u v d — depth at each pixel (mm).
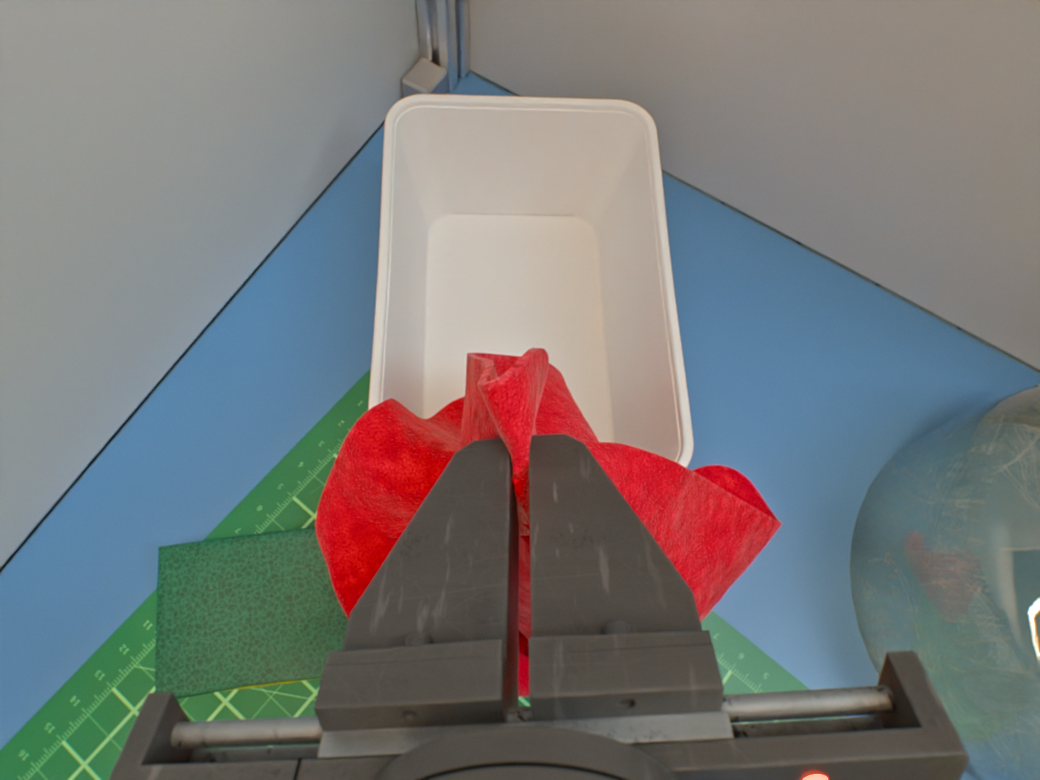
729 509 286
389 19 353
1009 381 362
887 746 121
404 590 161
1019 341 357
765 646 312
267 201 344
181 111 266
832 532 331
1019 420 355
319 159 364
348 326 357
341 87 348
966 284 346
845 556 328
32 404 276
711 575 287
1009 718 306
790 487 338
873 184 329
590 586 157
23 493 298
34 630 301
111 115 239
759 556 326
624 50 344
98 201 253
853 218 352
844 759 120
